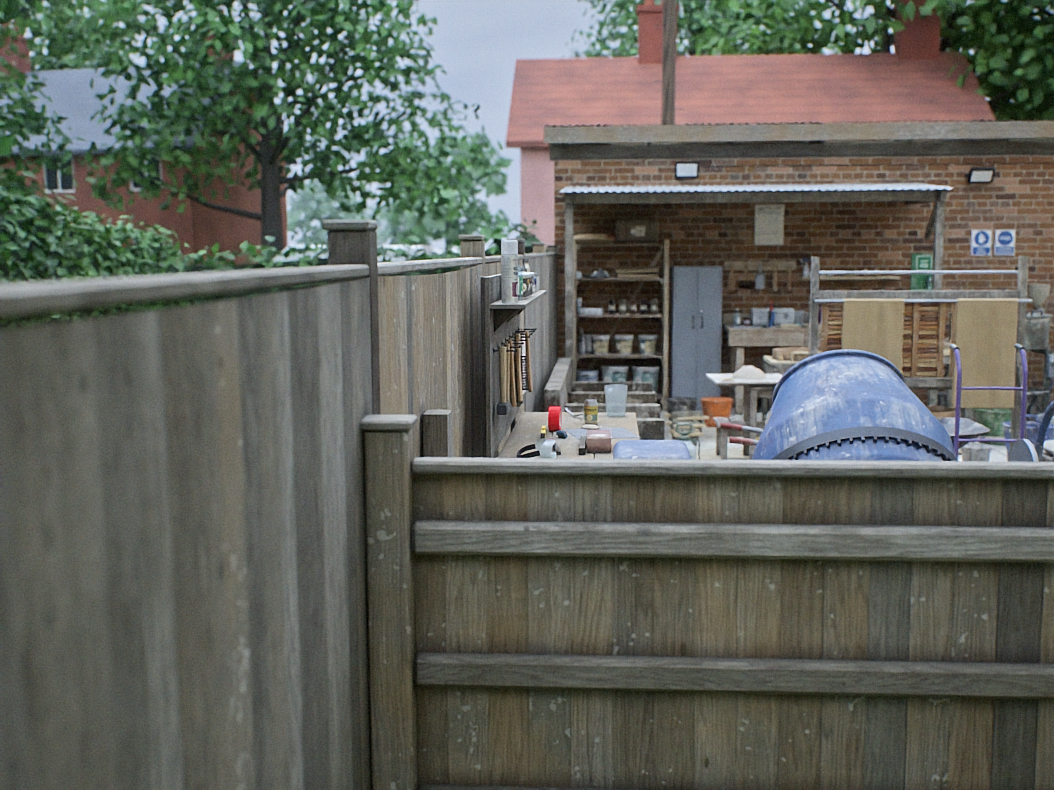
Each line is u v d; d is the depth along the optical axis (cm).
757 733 280.9
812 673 272.7
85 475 128.0
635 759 283.7
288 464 209.0
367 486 271.3
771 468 268.4
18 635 112.8
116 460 136.3
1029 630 273.4
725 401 1119.6
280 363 204.4
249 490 187.2
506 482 277.5
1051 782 277.4
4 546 110.4
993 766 277.8
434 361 383.7
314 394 226.9
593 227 1266.4
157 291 147.1
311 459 225.9
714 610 277.9
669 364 1279.2
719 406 1120.5
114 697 136.7
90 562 129.3
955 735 277.6
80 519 127.1
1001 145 1232.6
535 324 900.2
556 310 1247.0
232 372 177.5
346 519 256.9
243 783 184.2
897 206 1241.8
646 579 278.0
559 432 521.7
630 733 283.0
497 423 483.7
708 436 1074.0
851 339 862.0
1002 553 266.2
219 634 171.8
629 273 1232.3
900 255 1248.0
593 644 281.0
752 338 1200.2
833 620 276.1
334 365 244.3
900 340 860.0
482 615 282.0
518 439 519.3
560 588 279.9
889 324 858.3
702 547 270.8
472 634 282.7
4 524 110.3
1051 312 1244.6
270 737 197.7
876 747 279.3
